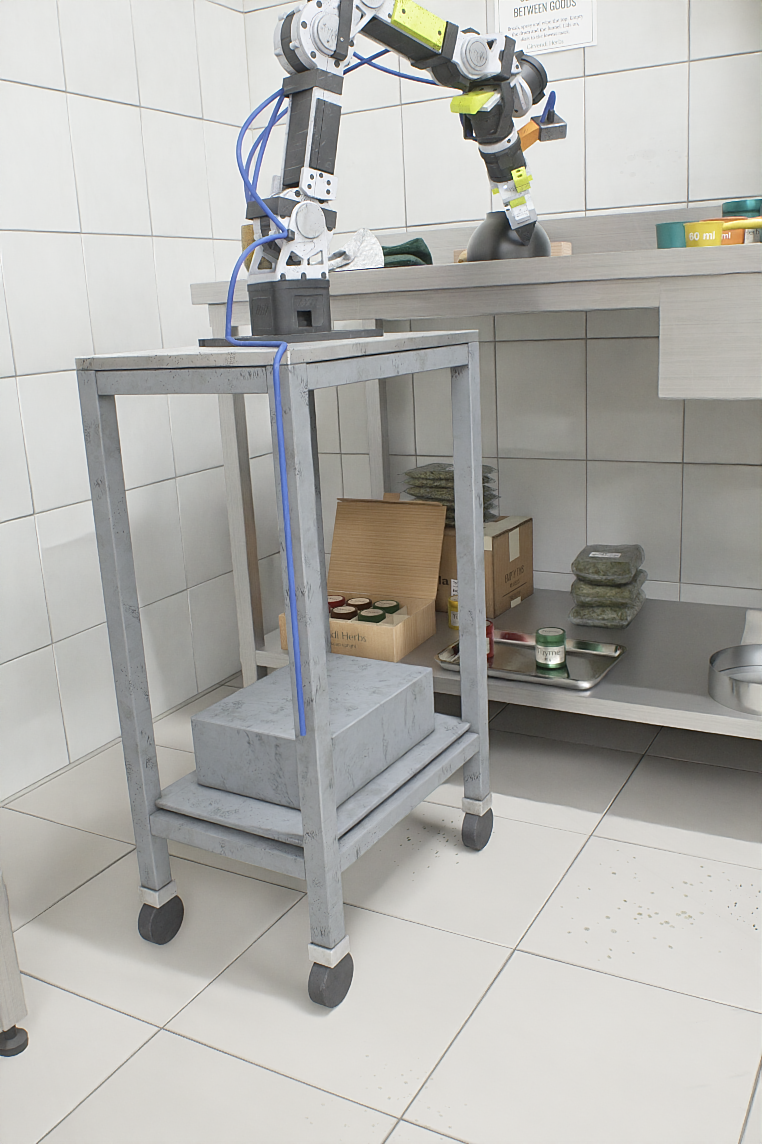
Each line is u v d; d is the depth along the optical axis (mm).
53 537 1910
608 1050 1154
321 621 1138
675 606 2064
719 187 1881
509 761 1910
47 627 1915
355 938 1393
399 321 2273
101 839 1697
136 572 2119
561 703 1644
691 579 2097
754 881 1471
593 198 1999
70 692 1981
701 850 1564
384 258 1897
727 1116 1046
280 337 1222
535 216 1459
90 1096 1124
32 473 1851
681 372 1400
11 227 1760
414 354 1267
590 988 1263
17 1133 1072
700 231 1364
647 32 1871
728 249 1306
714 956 1308
